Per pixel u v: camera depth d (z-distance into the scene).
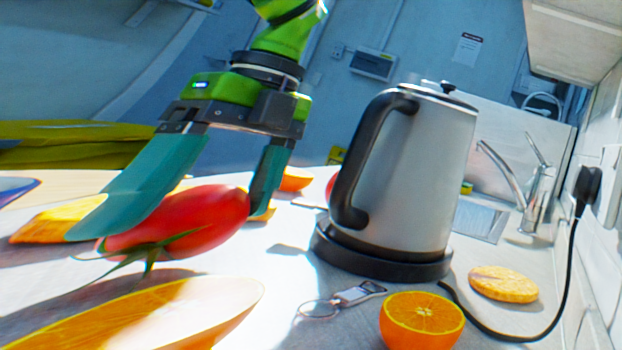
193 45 3.500
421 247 0.457
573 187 0.403
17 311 0.334
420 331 0.289
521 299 0.475
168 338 0.246
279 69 0.401
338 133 3.362
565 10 0.623
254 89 0.383
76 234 0.334
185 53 3.483
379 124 0.413
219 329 0.255
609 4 0.554
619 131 0.569
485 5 3.668
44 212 0.425
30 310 0.333
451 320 0.321
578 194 0.398
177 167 0.346
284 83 0.400
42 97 2.091
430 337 0.289
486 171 1.273
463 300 0.439
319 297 0.349
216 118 0.356
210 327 0.251
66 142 1.817
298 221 0.512
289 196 0.602
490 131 1.299
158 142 0.352
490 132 1.298
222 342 0.288
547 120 1.316
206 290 0.281
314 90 3.423
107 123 2.091
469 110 0.515
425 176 0.465
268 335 0.295
